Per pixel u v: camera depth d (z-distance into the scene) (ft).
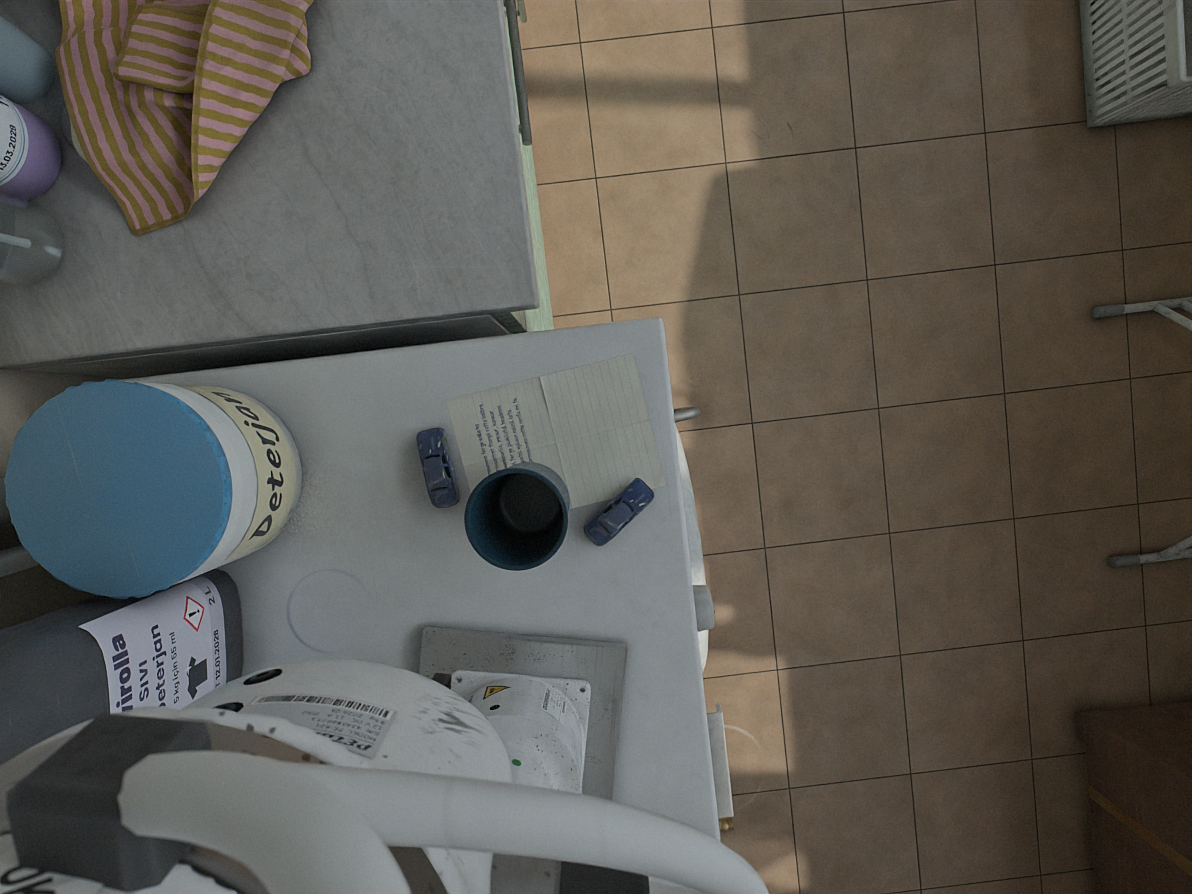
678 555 1.849
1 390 1.798
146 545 1.432
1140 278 4.587
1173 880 4.019
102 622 1.366
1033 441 4.655
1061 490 4.681
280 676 0.384
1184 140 4.527
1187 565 4.729
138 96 1.615
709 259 4.541
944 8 4.448
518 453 1.823
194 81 1.617
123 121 1.644
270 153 1.729
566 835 0.205
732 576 4.693
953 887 4.872
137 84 1.627
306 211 1.740
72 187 1.729
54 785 0.165
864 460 4.649
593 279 4.541
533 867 0.328
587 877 0.329
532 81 4.447
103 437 1.415
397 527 1.833
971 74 4.479
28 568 1.816
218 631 1.714
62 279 1.744
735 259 4.546
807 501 4.664
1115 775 4.404
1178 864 3.963
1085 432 4.655
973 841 4.850
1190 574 4.734
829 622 4.725
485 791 0.202
